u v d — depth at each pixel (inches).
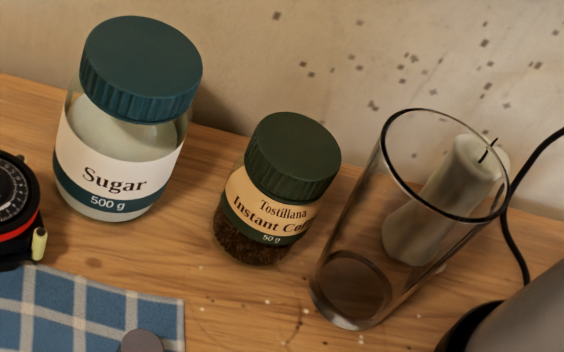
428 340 22.65
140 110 18.08
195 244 21.89
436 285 24.18
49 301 18.97
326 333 21.53
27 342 18.06
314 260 23.08
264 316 21.17
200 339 19.98
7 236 17.80
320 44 23.71
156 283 20.59
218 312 20.72
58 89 23.73
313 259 23.09
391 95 25.20
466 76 24.59
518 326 19.04
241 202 20.41
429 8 22.69
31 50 23.79
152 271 20.79
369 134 26.49
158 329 19.61
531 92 25.04
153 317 19.79
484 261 25.66
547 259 26.89
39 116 22.77
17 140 21.90
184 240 21.84
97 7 22.65
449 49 23.80
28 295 18.85
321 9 22.77
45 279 19.31
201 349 19.80
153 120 18.48
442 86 24.90
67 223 20.75
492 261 25.80
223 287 21.30
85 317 19.07
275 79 24.73
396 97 25.27
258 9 22.77
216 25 23.19
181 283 20.88
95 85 18.05
